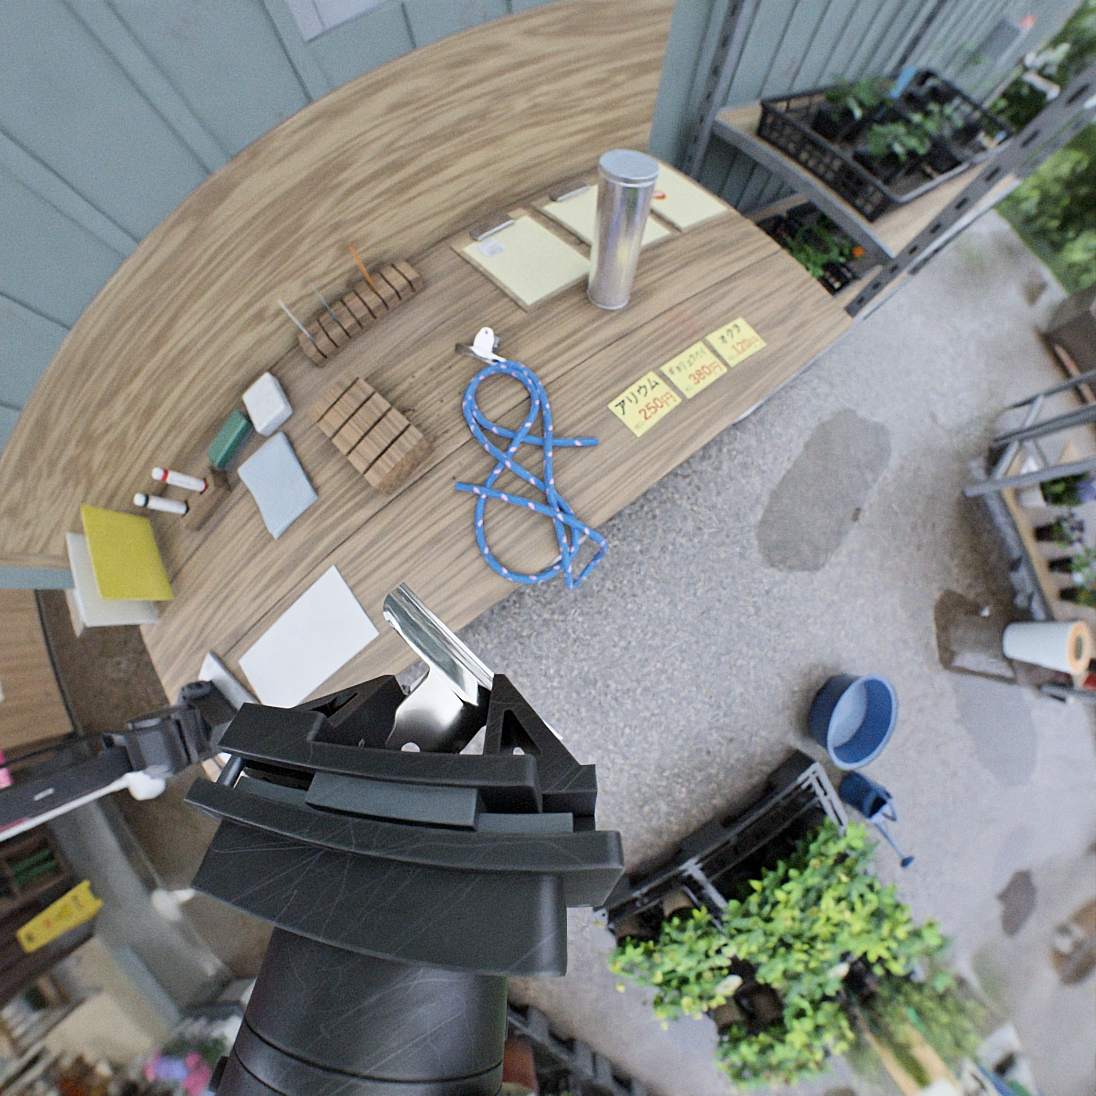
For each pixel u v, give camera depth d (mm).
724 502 1246
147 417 401
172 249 252
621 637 1255
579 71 291
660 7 218
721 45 269
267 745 73
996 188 318
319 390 505
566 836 53
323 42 166
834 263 698
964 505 1092
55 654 1645
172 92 134
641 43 266
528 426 446
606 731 1236
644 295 462
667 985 822
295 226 337
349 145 277
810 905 692
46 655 1602
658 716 1220
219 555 507
